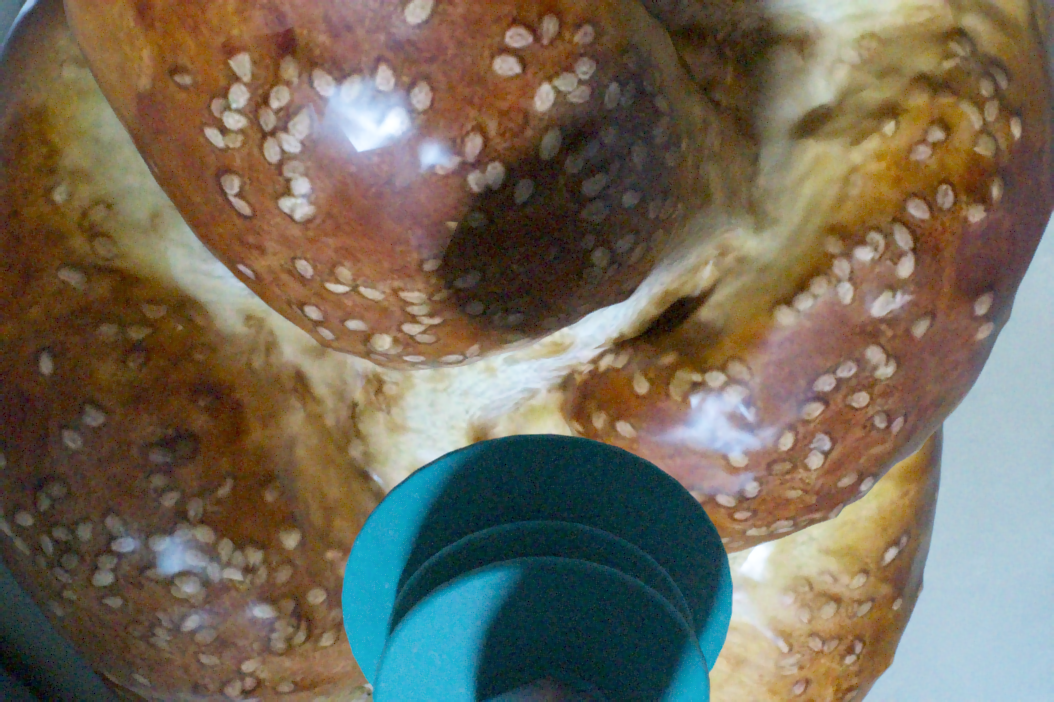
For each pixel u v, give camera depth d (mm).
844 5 198
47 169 204
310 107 168
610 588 137
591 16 172
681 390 198
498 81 168
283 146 170
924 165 195
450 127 169
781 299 195
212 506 202
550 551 141
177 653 210
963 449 316
